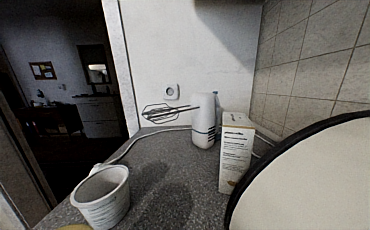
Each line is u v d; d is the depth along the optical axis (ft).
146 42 1.578
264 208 0.355
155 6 1.463
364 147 0.290
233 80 1.753
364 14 0.650
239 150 0.583
